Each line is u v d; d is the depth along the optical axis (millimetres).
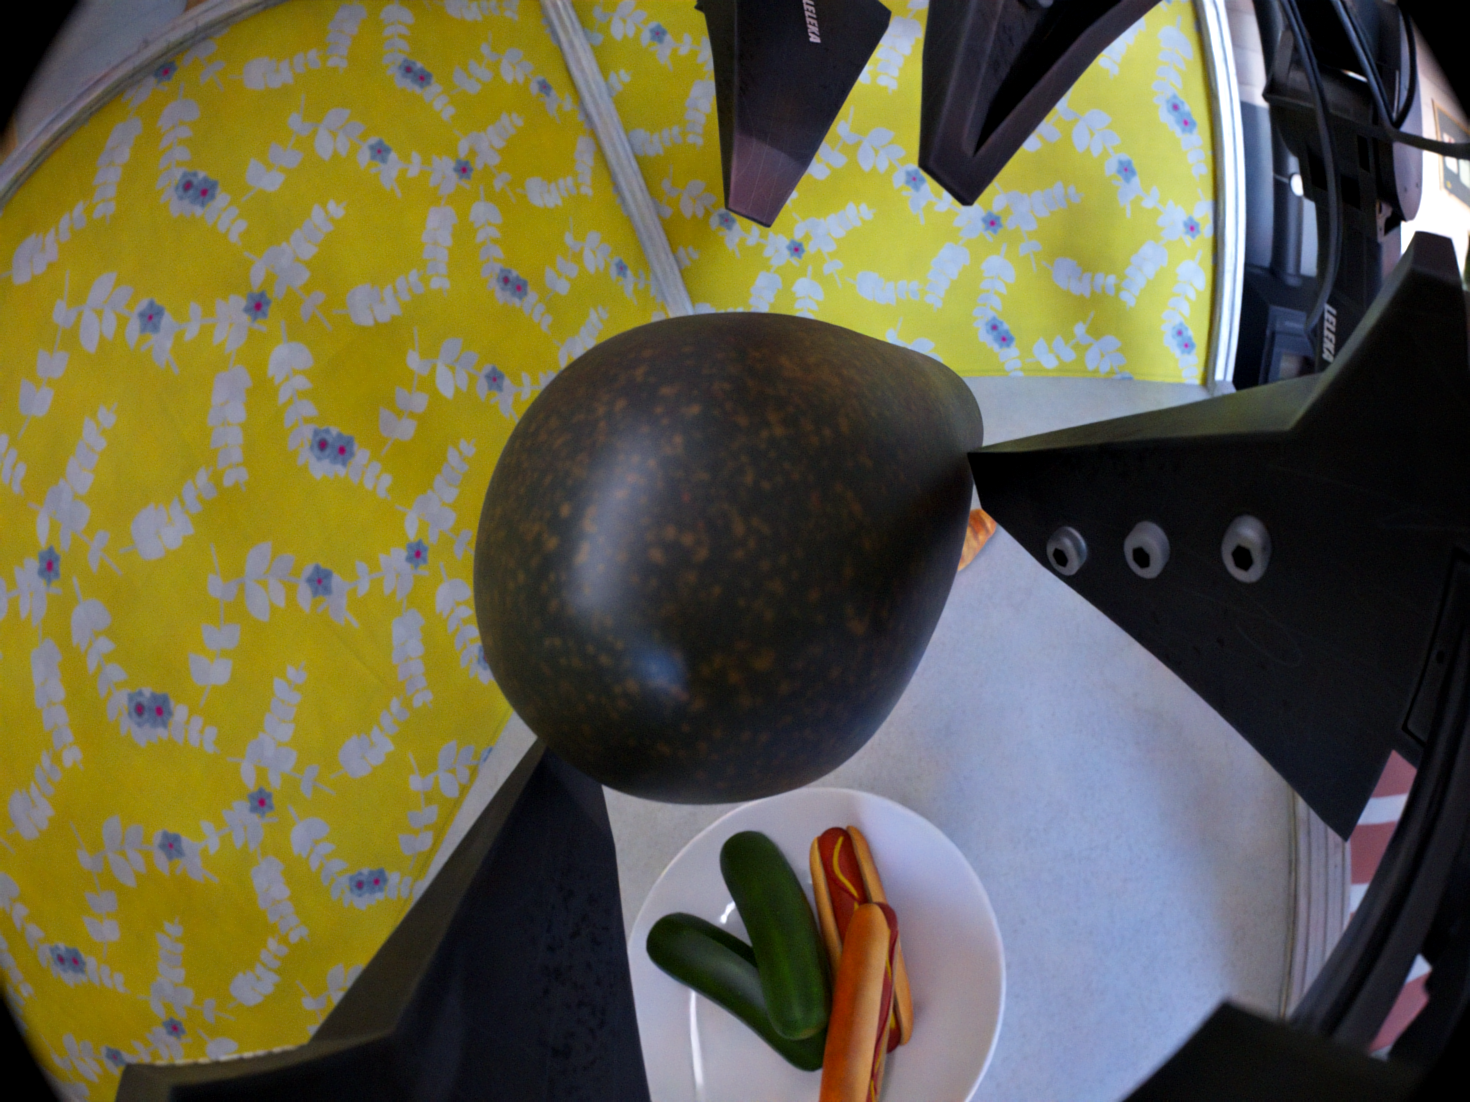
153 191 153
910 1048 241
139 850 178
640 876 397
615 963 57
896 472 58
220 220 227
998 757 358
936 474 66
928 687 421
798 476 51
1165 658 56
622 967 58
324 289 339
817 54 85
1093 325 551
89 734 152
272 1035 245
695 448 50
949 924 279
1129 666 353
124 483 193
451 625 501
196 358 240
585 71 534
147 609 217
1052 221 491
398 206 387
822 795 353
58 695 126
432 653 481
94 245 114
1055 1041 211
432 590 480
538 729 56
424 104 377
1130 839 273
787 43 81
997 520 83
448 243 449
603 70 551
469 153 444
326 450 368
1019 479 71
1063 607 415
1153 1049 172
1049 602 424
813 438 53
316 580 367
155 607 225
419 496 461
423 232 420
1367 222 69
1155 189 391
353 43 276
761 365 57
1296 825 191
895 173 540
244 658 302
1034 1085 197
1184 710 306
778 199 91
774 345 60
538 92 504
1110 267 488
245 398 290
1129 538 52
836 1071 203
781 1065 261
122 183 119
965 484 79
